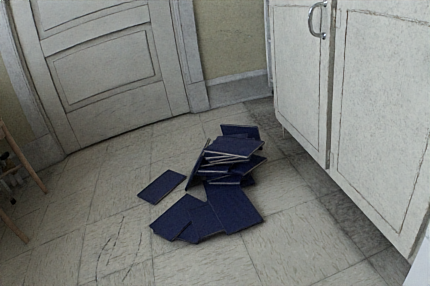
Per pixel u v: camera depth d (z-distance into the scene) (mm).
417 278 530
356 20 473
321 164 873
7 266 565
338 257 775
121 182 976
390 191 589
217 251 760
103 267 662
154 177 1009
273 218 875
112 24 907
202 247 766
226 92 1530
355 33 493
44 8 615
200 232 761
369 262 767
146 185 968
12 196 852
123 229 785
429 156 450
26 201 836
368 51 483
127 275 657
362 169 662
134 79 1169
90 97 1065
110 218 817
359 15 460
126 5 896
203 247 766
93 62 964
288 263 749
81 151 1177
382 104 510
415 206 530
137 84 1201
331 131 736
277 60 912
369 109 552
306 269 738
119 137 1285
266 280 702
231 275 704
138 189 947
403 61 418
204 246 769
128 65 1100
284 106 1002
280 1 725
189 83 1353
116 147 1199
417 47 379
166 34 1118
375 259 775
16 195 860
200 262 725
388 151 547
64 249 682
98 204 866
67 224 768
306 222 870
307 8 608
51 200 858
